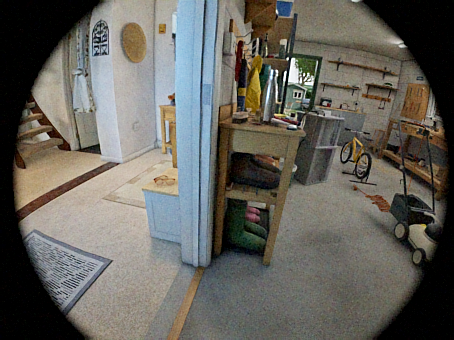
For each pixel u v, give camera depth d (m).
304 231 1.533
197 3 0.608
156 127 3.222
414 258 1.205
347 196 2.165
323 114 2.170
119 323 0.776
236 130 0.896
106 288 0.930
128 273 1.039
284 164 0.913
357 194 2.234
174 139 1.431
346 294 1.011
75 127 2.792
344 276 1.131
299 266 1.199
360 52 4.092
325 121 2.074
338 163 3.325
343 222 1.681
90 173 2.153
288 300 0.976
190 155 0.863
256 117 1.038
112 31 1.874
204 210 0.972
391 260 1.254
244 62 1.072
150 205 1.222
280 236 1.458
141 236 1.328
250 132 0.888
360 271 1.168
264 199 1.014
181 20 0.650
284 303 0.959
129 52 2.221
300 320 0.874
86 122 2.919
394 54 3.633
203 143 0.829
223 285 1.040
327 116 2.135
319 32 3.500
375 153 4.399
